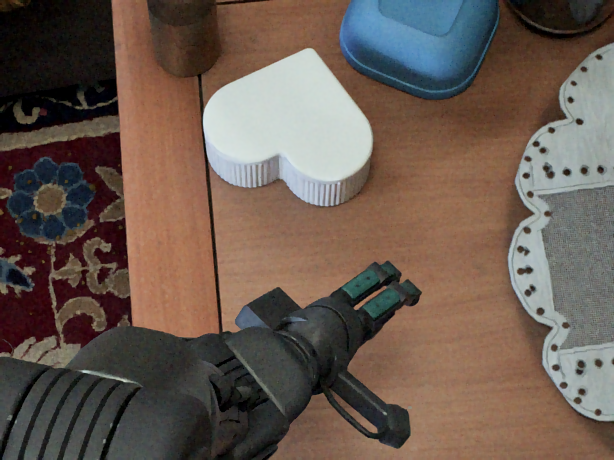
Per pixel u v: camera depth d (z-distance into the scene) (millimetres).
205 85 1058
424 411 974
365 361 988
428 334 990
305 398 767
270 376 766
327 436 974
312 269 1010
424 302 997
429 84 1025
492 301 993
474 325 989
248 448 721
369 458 968
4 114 1626
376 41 1017
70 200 1589
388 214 1018
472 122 1033
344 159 984
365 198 1023
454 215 1014
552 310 983
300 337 796
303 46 1062
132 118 1054
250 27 1070
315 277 1008
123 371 560
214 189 1033
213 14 1005
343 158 984
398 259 1007
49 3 1424
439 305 995
